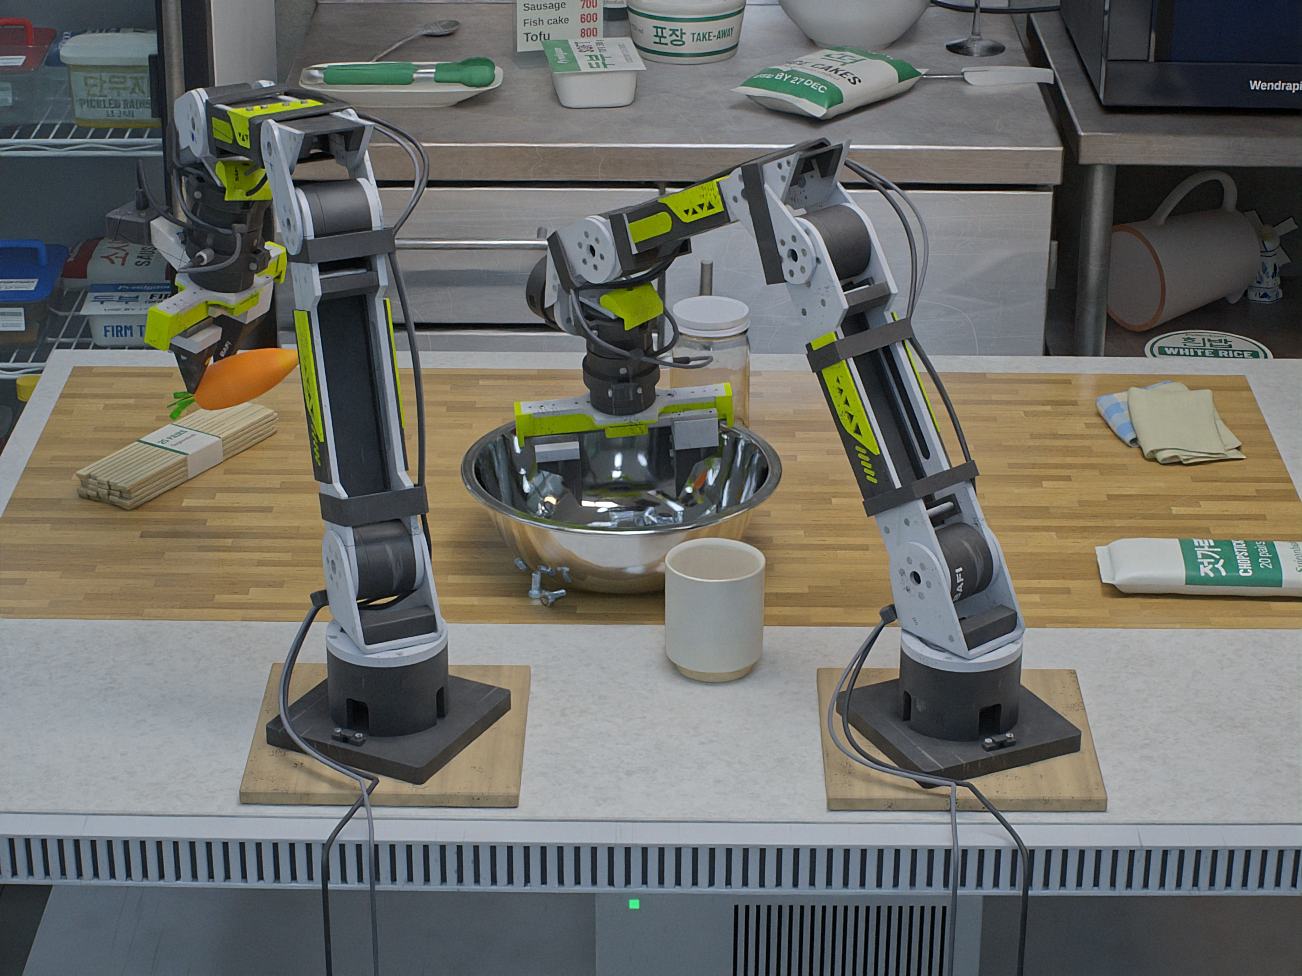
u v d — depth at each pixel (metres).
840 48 3.390
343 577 2.328
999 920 3.072
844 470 2.886
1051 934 3.048
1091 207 3.308
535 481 2.761
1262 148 3.264
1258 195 3.840
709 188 2.396
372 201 2.306
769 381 3.087
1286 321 3.699
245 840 2.270
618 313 2.546
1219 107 3.348
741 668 2.488
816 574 2.679
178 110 2.543
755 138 3.229
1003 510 2.805
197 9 3.127
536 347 3.314
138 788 2.329
